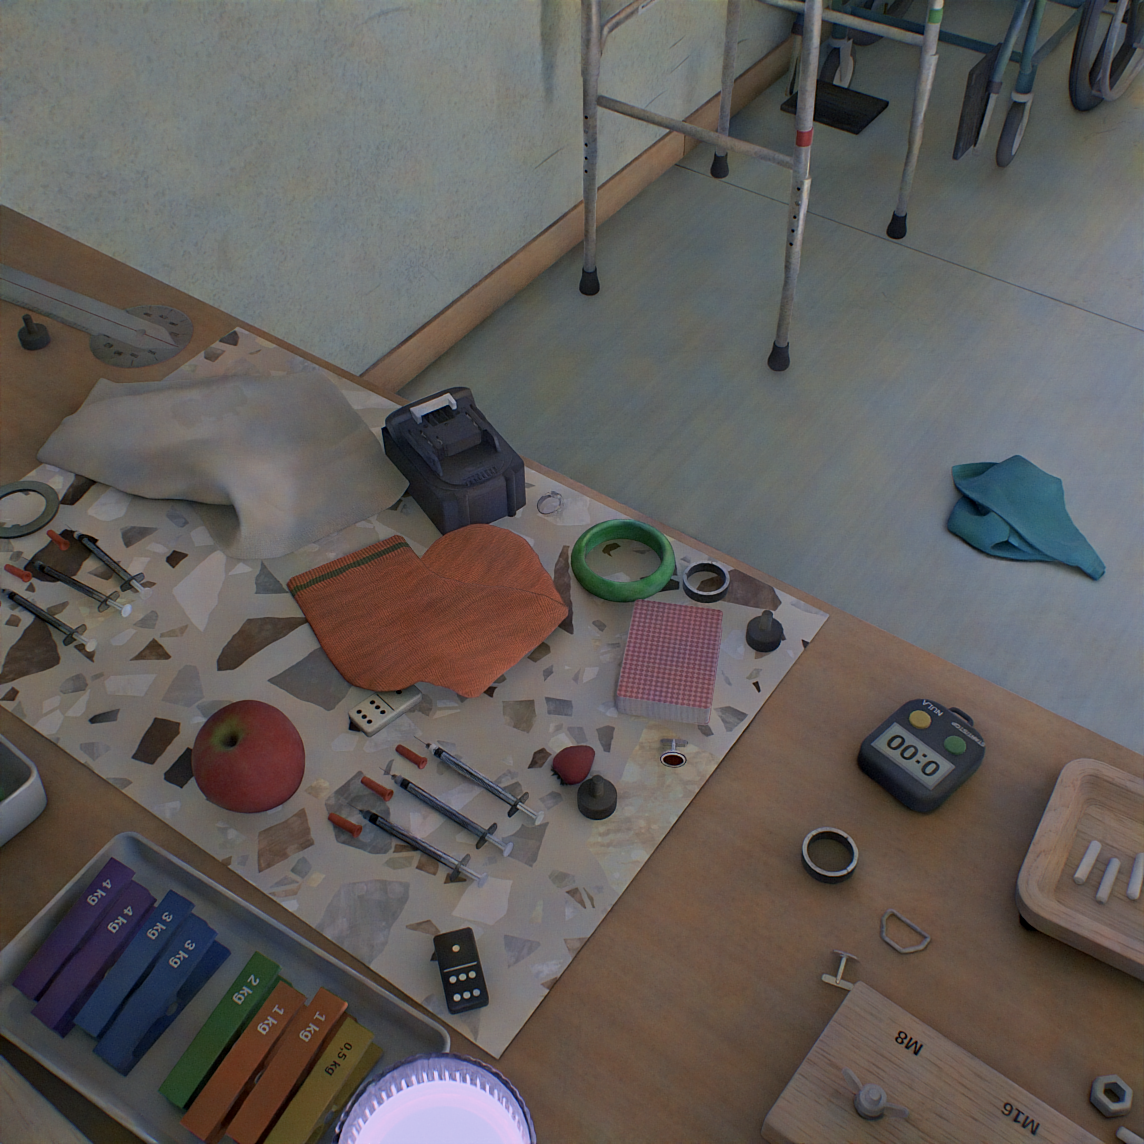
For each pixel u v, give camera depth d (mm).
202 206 1717
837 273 2491
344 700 895
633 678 883
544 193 2397
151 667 915
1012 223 2603
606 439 2177
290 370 1134
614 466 2132
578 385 2271
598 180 2539
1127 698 1813
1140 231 2582
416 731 877
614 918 786
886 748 845
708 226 2599
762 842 821
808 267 2504
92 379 1129
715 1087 718
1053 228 2590
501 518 1012
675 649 900
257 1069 700
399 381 2251
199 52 1605
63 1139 680
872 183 2704
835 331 2370
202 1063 702
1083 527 2035
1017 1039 736
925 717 859
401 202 2060
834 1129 678
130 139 1575
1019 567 1979
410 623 925
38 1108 691
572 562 962
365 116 1904
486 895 795
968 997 752
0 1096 695
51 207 1523
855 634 934
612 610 948
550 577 960
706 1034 738
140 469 1022
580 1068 725
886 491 2091
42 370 1138
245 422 1072
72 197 1541
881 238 2569
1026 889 765
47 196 1512
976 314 2403
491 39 2072
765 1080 721
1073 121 2870
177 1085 697
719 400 2243
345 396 1110
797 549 2006
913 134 2409
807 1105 687
